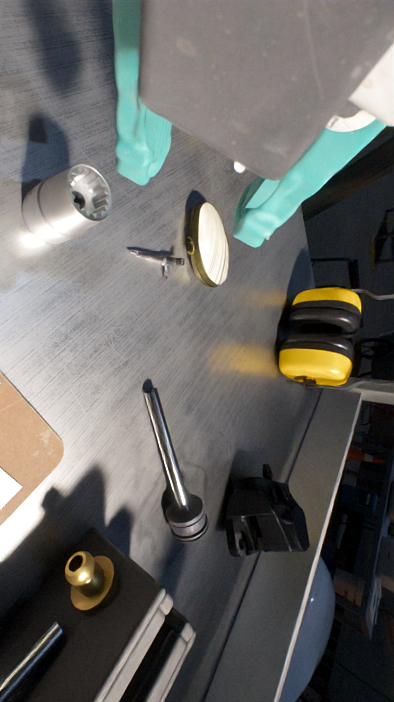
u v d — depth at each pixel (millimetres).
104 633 151
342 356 361
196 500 265
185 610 302
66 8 170
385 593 3678
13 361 163
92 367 201
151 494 253
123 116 107
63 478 191
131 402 228
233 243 318
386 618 3518
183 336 268
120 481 226
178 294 259
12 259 159
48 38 164
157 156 119
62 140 174
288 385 465
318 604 1171
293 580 390
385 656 3307
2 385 157
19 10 153
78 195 152
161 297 244
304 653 1113
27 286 166
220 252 262
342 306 377
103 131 194
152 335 240
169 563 278
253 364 373
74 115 179
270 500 319
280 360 408
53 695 137
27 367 169
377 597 2274
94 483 209
